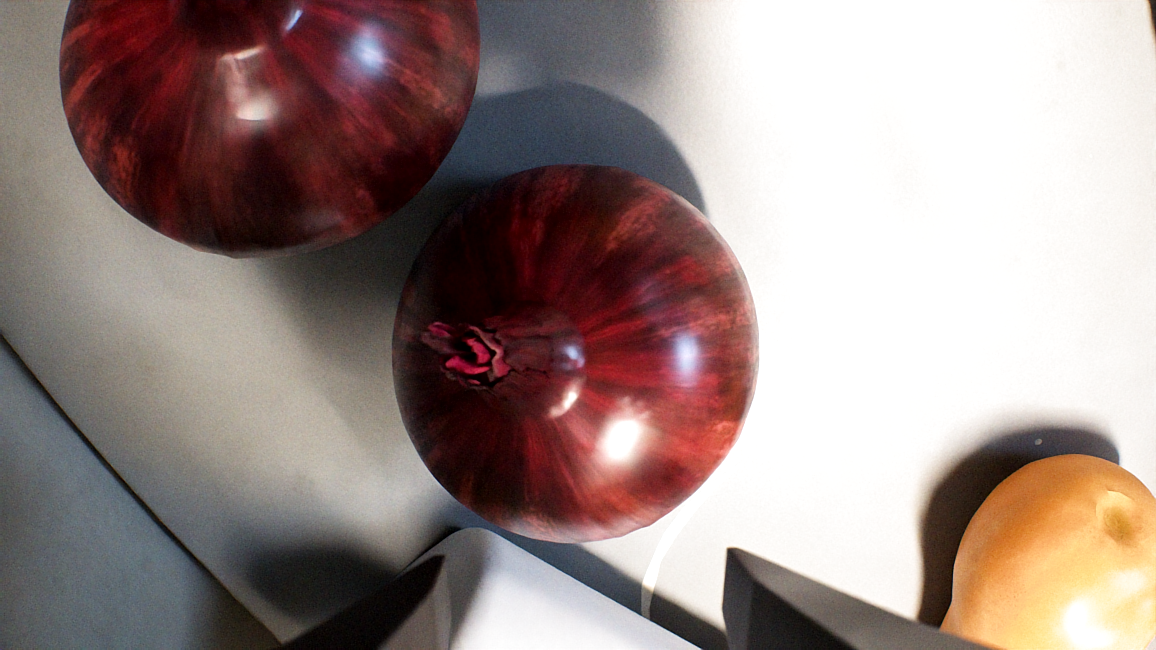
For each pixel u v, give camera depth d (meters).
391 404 0.257
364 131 0.145
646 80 0.210
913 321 0.245
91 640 0.240
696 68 0.209
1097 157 0.220
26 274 0.232
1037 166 0.221
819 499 0.279
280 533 0.283
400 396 0.192
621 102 0.213
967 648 0.081
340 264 0.234
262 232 0.151
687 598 0.301
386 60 0.144
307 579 0.295
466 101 0.164
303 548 0.287
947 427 0.265
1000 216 0.229
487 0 0.199
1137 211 0.228
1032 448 0.271
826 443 0.267
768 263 0.236
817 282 0.239
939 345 0.250
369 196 0.155
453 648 0.235
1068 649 0.225
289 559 0.290
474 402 0.175
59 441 0.259
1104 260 0.236
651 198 0.184
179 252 0.231
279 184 0.144
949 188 0.225
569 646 0.250
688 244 0.180
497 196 0.188
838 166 0.222
